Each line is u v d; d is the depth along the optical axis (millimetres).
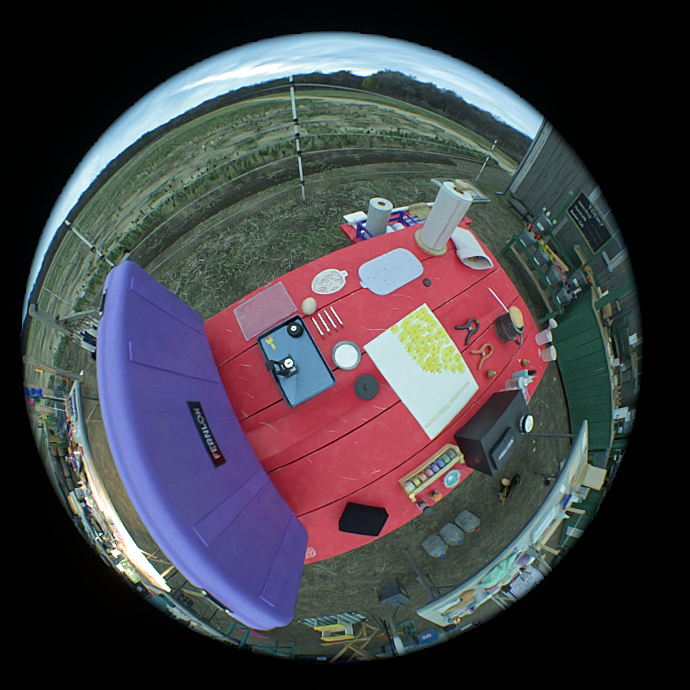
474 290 644
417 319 607
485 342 588
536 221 996
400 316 609
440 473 424
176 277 1540
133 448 118
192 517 131
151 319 249
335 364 555
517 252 1365
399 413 534
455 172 2158
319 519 448
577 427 860
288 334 591
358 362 556
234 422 404
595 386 599
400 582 779
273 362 506
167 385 237
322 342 588
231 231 1665
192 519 128
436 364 569
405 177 1967
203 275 1526
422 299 626
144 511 88
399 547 934
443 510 1013
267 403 542
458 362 569
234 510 208
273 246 1561
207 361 423
